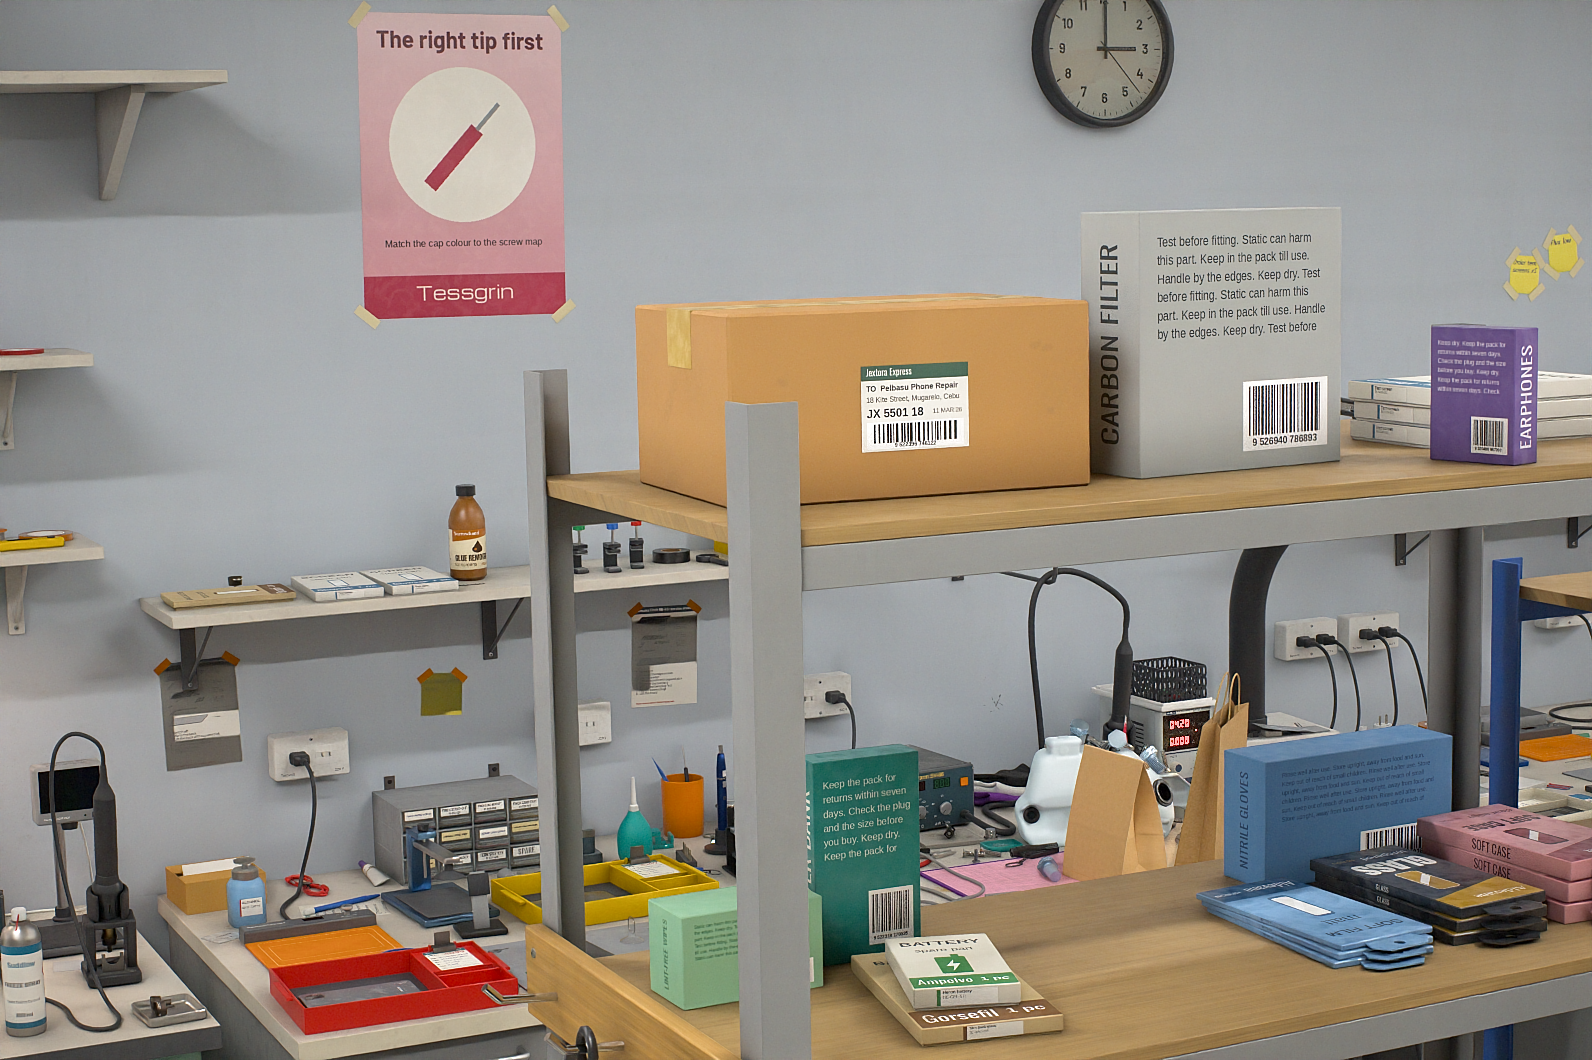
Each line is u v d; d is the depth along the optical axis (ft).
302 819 13.610
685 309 5.875
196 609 12.698
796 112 14.441
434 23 13.469
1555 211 16.936
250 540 13.331
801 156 14.483
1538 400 6.793
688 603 14.460
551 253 13.889
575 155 13.892
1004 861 13.589
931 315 5.798
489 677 13.990
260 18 13.067
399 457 13.637
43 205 12.692
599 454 14.136
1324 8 15.949
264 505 13.344
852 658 14.963
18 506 12.792
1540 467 6.216
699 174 14.222
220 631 13.311
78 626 12.986
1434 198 16.480
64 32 12.647
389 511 13.644
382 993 11.441
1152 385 6.098
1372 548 16.553
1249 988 6.282
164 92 12.894
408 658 13.776
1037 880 13.202
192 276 13.055
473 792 13.693
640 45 13.989
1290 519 5.899
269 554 13.383
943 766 14.347
